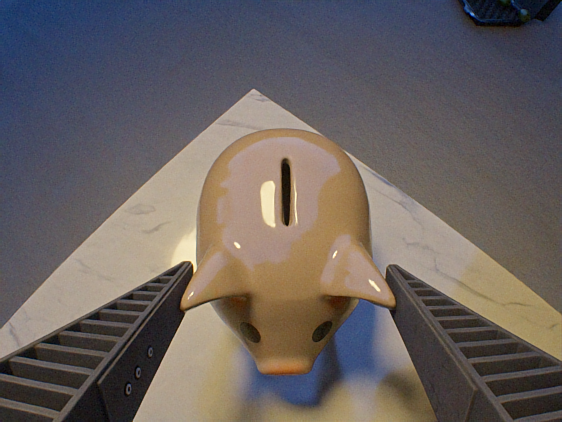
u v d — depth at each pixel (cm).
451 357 9.6
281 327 17.8
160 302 13.0
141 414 22.8
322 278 17.0
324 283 17.0
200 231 19.4
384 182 30.7
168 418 22.8
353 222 18.5
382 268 27.7
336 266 16.9
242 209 17.8
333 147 20.2
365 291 15.5
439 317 11.8
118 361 9.3
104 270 26.8
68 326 10.5
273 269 16.9
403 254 28.2
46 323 24.9
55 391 7.5
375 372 24.6
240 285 16.5
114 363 9.1
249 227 17.4
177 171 30.5
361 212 19.3
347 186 19.0
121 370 9.4
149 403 23.2
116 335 11.0
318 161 18.8
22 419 6.7
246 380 24.1
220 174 19.3
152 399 23.3
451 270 27.7
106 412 8.4
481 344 10.0
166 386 23.7
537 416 6.7
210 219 18.7
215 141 31.8
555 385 8.3
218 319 25.8
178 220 28.7
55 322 25.0
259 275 16.9
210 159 31.0
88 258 27.1
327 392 24.0
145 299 13.6
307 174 18.2
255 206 17.6
